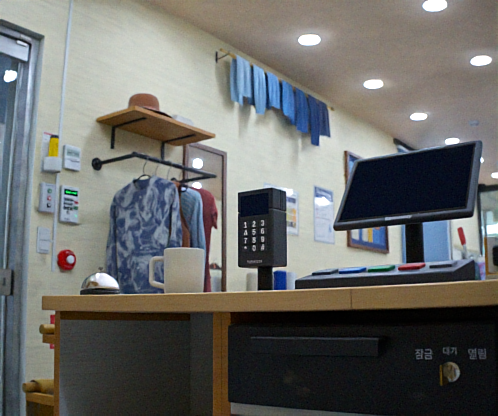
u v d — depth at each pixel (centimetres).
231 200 400.7
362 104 536.0
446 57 431.8
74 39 307.4
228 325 96.0
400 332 77.1
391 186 110.8
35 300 273.3
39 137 284.7
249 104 419.0
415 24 382.3
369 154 582.3
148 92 348.5
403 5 358.1
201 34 393.5
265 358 88.9
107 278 124.2
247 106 426.8
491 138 633.2
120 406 132.1
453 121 579.0
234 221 400.9
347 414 81.6
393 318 121.6
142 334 140.2
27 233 276.1
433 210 101.1
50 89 292.4
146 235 289.6
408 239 108.7
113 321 133.6
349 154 540.5
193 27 387.6
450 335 73.0
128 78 336.6
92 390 126.5
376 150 596.8
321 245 489.1
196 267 119.0
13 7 277.7
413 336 75.9
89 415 124.9
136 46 344.0
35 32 288.0
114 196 307.2
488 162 735.6
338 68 457.1
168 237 279.5
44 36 292.4
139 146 338.5
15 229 275.9
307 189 480.6
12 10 277.2
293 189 463.8
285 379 86.4
